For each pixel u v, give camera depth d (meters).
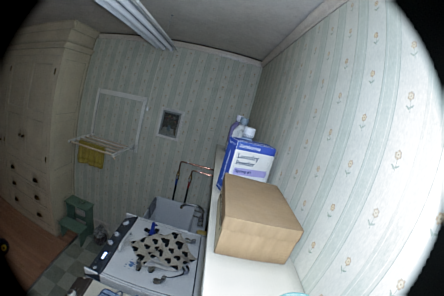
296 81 0.851
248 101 1.974
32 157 1.647
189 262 1.170
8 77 1.415
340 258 0.315
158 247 1.227
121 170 2.168
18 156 1.647
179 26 1.400
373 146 0.314
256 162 0.836
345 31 0.452
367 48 0.348
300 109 0.746
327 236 0.386
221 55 1.864
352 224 0.319
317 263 0.382
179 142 2.082
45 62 1.405
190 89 1.958
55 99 1.520
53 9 0.957
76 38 1.479
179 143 2.084
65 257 1.678
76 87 1.813
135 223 1.406
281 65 1.178
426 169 0.175
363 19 0.353
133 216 1.495
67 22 1.282
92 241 2.130
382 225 0.240
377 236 0.243
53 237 1.847
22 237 1.529
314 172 0.536
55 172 1.782
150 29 0.886
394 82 0.262
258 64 1.873
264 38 1.249
